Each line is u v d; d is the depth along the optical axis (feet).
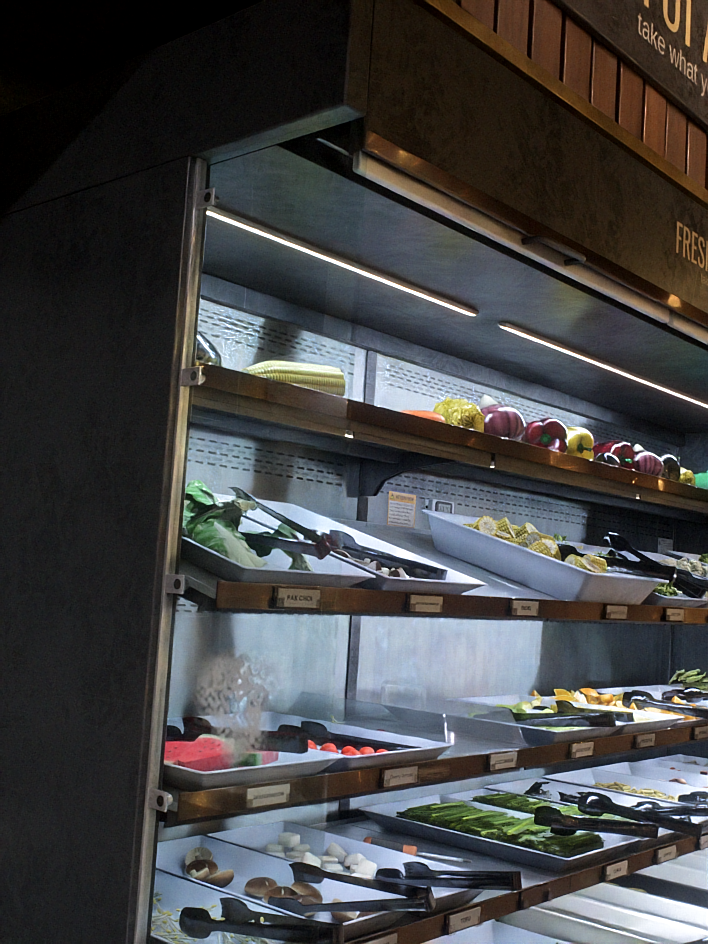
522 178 5.123
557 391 9.735
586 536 10.212
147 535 4.667
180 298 4.735
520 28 5.939
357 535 6.445
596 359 8.289
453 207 4.781
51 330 5.349
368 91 4.295
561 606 6.593
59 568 5.067
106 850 4.599
